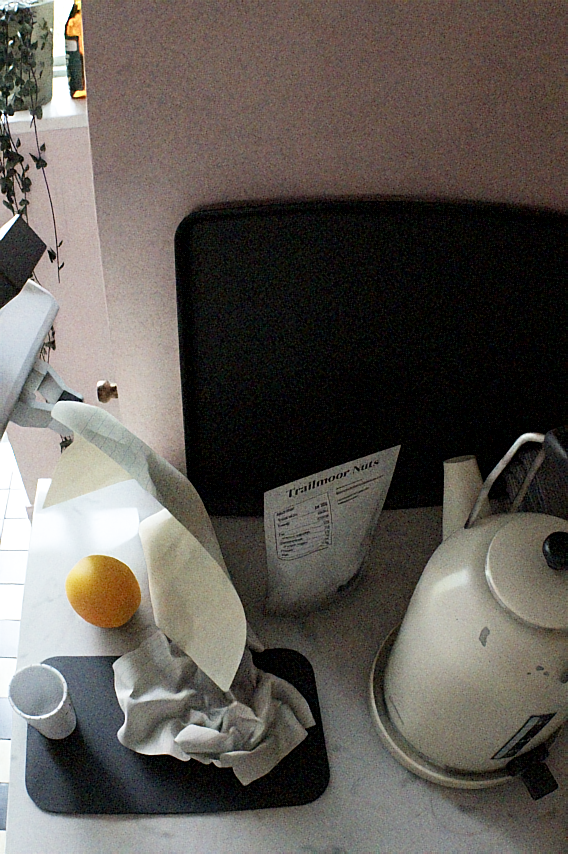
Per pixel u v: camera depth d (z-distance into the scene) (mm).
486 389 651
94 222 1149
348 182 521
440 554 455
